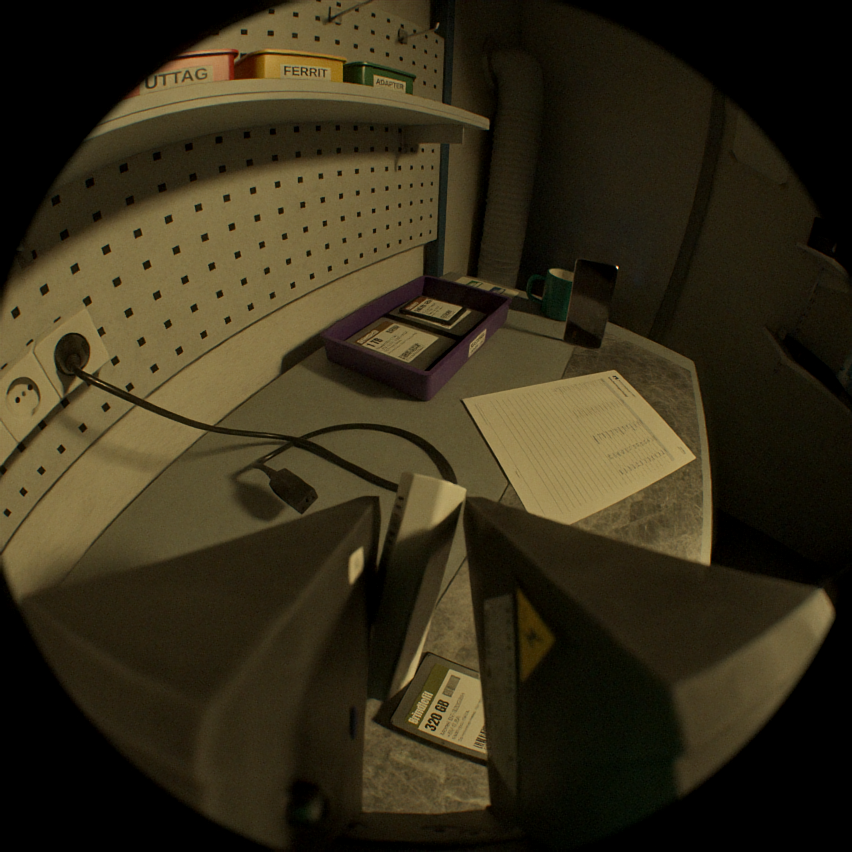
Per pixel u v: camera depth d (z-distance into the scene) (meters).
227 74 0.108
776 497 0.930
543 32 0.442
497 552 0.058
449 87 0.418
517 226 0.808
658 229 0.756
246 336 0.424
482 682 0.059
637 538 0.293
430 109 0.283
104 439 0.269
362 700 0.052
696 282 0.779
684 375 0.518
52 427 0.179
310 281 0.444
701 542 0.281
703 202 0.583
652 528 0.300
